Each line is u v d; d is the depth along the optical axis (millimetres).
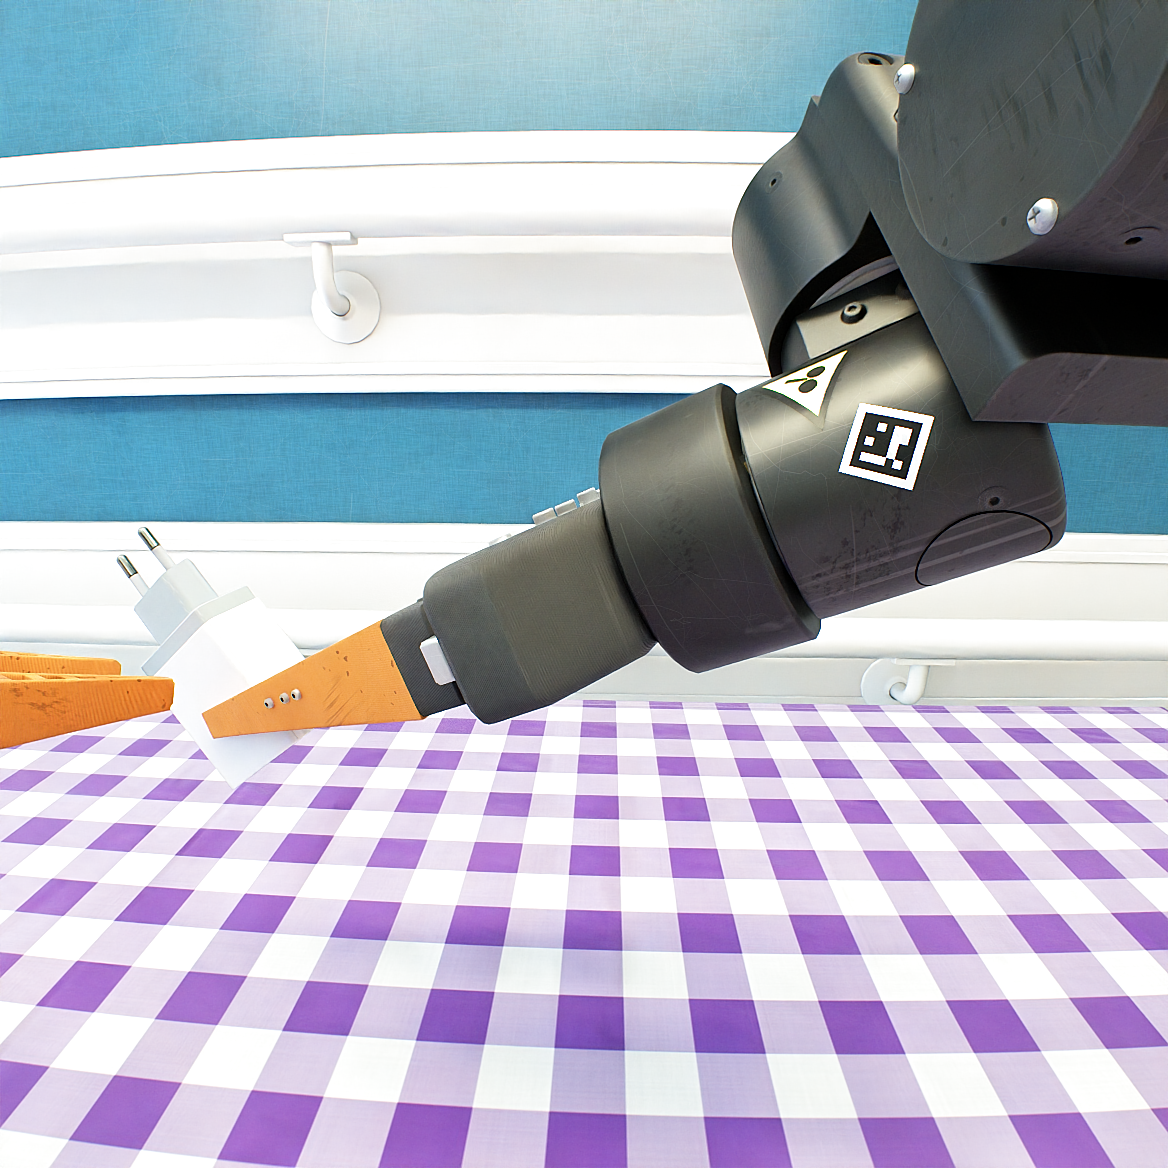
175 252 718
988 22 89
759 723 596
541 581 148
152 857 409
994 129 90
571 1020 304
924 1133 250
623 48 677
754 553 142
